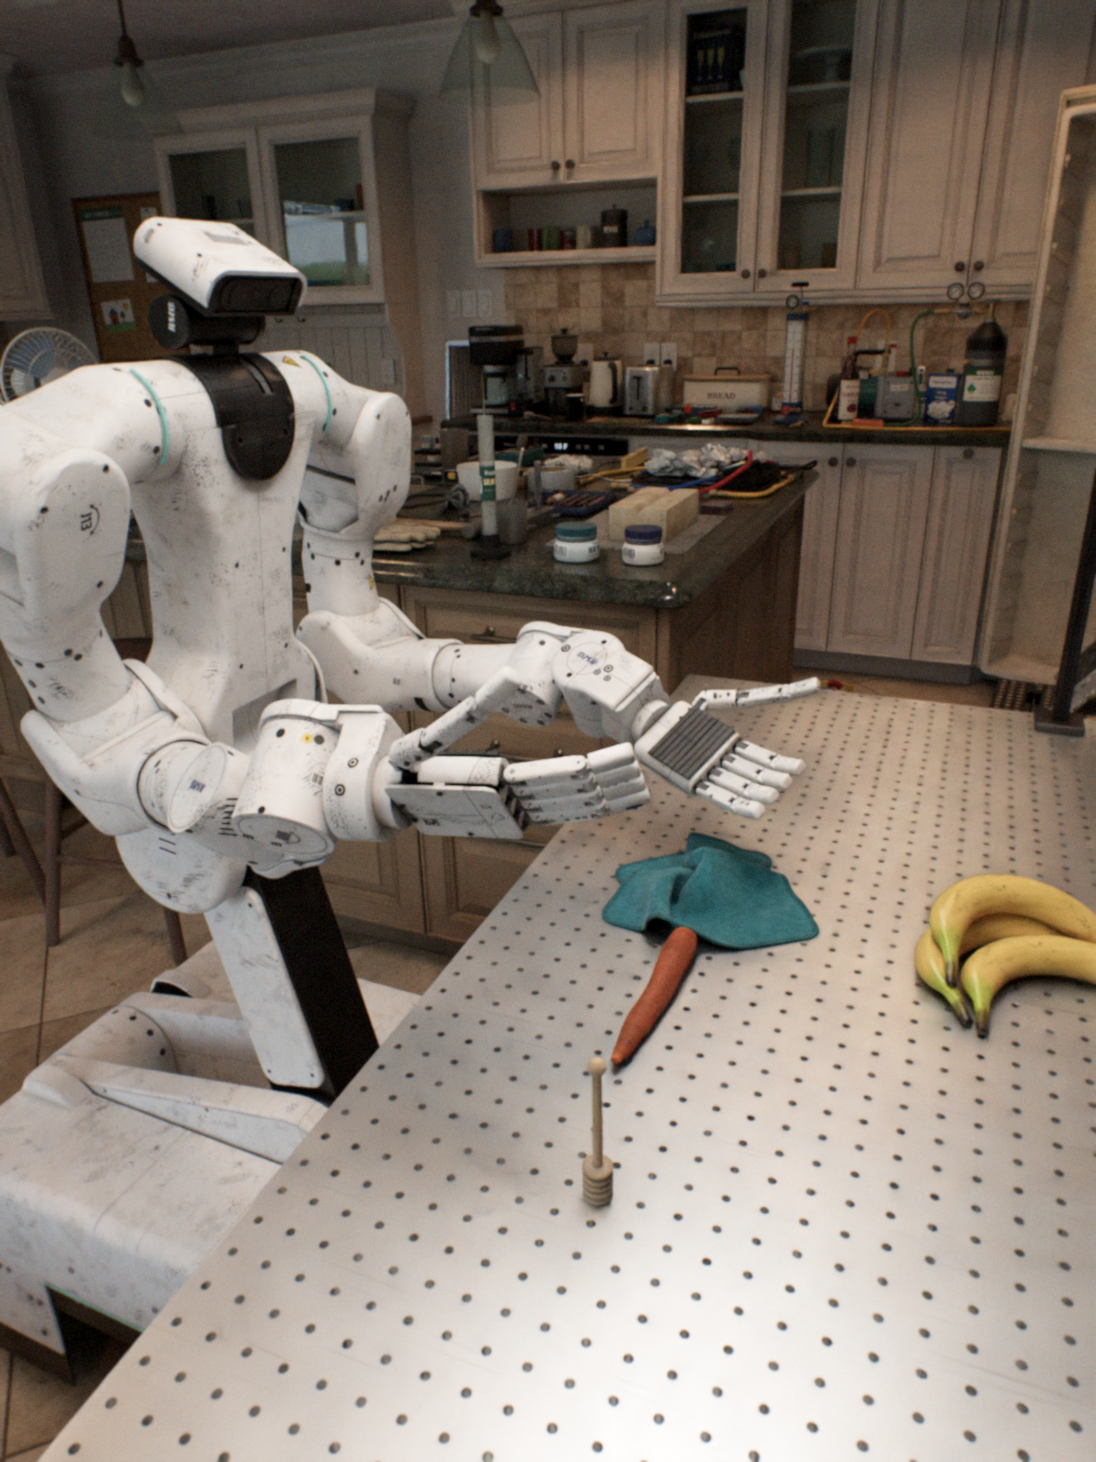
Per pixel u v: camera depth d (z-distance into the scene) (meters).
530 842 1.890
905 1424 0.526
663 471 2.602
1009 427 3.380
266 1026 1.207
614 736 1.076
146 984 2.170
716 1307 0.589
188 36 4.302
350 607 1.257
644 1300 0.595
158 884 1.111
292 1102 1.214
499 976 0.886
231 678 1.034
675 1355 0.563
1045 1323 0.576
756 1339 0.571
